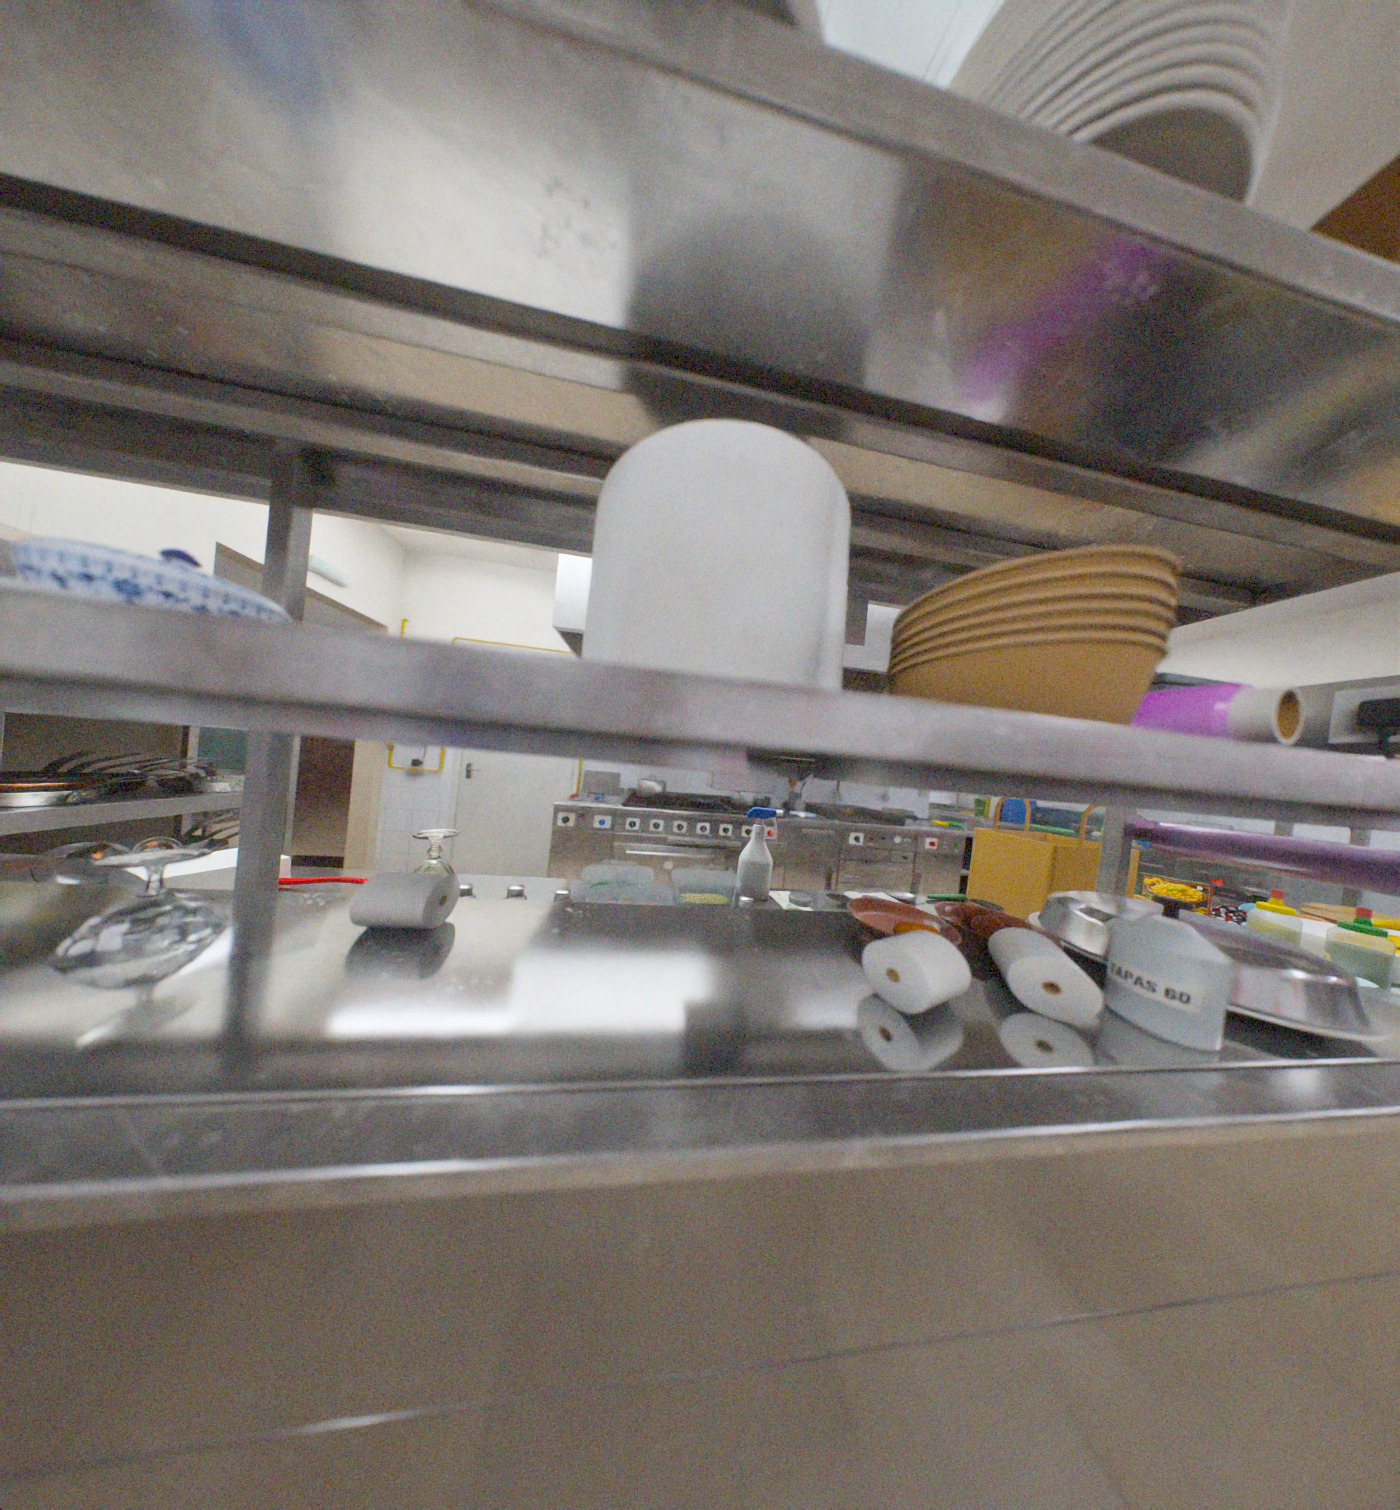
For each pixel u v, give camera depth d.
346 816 2.531
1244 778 0.218
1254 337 0.239
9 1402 0.156
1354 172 0.724
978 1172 0.219
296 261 0.257
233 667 0.146
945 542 0.480
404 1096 0.209
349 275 0.262
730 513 0.252
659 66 0.165
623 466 0.286
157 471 0.465
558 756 0.265
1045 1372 0.231
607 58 0.164
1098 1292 0.234
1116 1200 0.234
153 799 1.093
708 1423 0.200
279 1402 0.170
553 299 0.253
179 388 0.361
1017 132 0.185
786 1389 0.206
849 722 0.183
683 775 2.835
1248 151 0.206
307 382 0.360
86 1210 0.152
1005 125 0.184
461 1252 0.179
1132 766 0.207
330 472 0.483
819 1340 0.208
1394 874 0.436
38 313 0.319
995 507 0.439
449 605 2.570
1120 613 0.205
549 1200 0.184
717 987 0.334
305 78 0.176
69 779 0.939
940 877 2.349
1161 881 1.013
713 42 0.163
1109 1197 0.233
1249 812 0.355
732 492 0.252
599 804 2.072
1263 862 0.530
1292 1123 0.245
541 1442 0.188
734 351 0.275
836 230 0.209
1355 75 0.630
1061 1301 0.231
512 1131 0.191
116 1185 0.155
